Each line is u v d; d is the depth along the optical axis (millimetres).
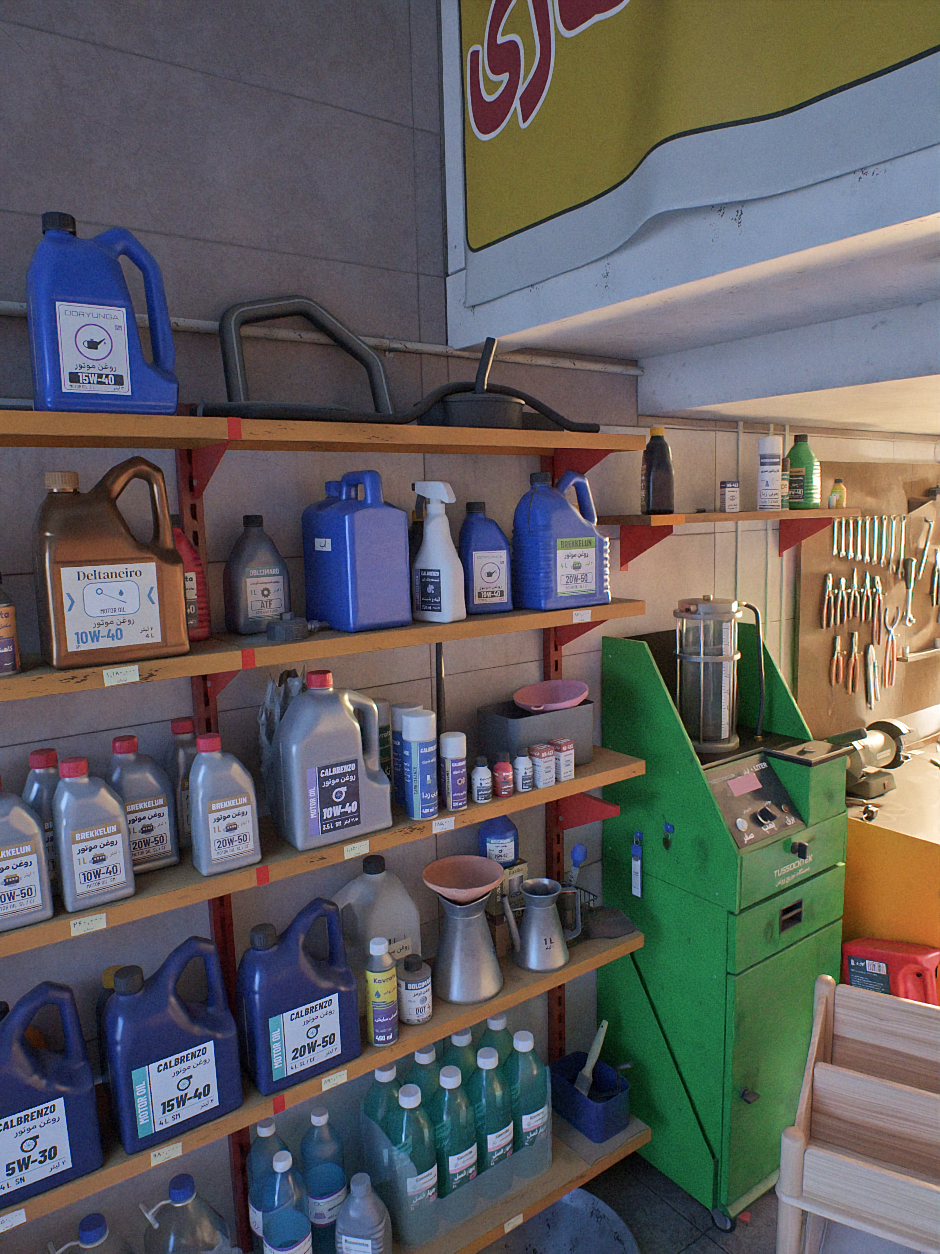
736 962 1940
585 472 1933
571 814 2094
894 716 3078
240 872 1404
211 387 1558
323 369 1684
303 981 1499
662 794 2072
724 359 1972
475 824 2021
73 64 1370
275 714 1593
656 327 1785
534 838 2138
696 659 2123
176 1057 1372
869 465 2819
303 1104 1817
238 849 1407
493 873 1830
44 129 1355
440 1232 1779
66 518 1208
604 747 2224
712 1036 2013
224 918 1667
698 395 2044
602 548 1828
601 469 2152
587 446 1766
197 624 1467
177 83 1468
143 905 1314
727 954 1959
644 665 2078
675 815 2043
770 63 1135
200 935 1645
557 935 1882
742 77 1160
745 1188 2064
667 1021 2132
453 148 1748
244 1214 1725
